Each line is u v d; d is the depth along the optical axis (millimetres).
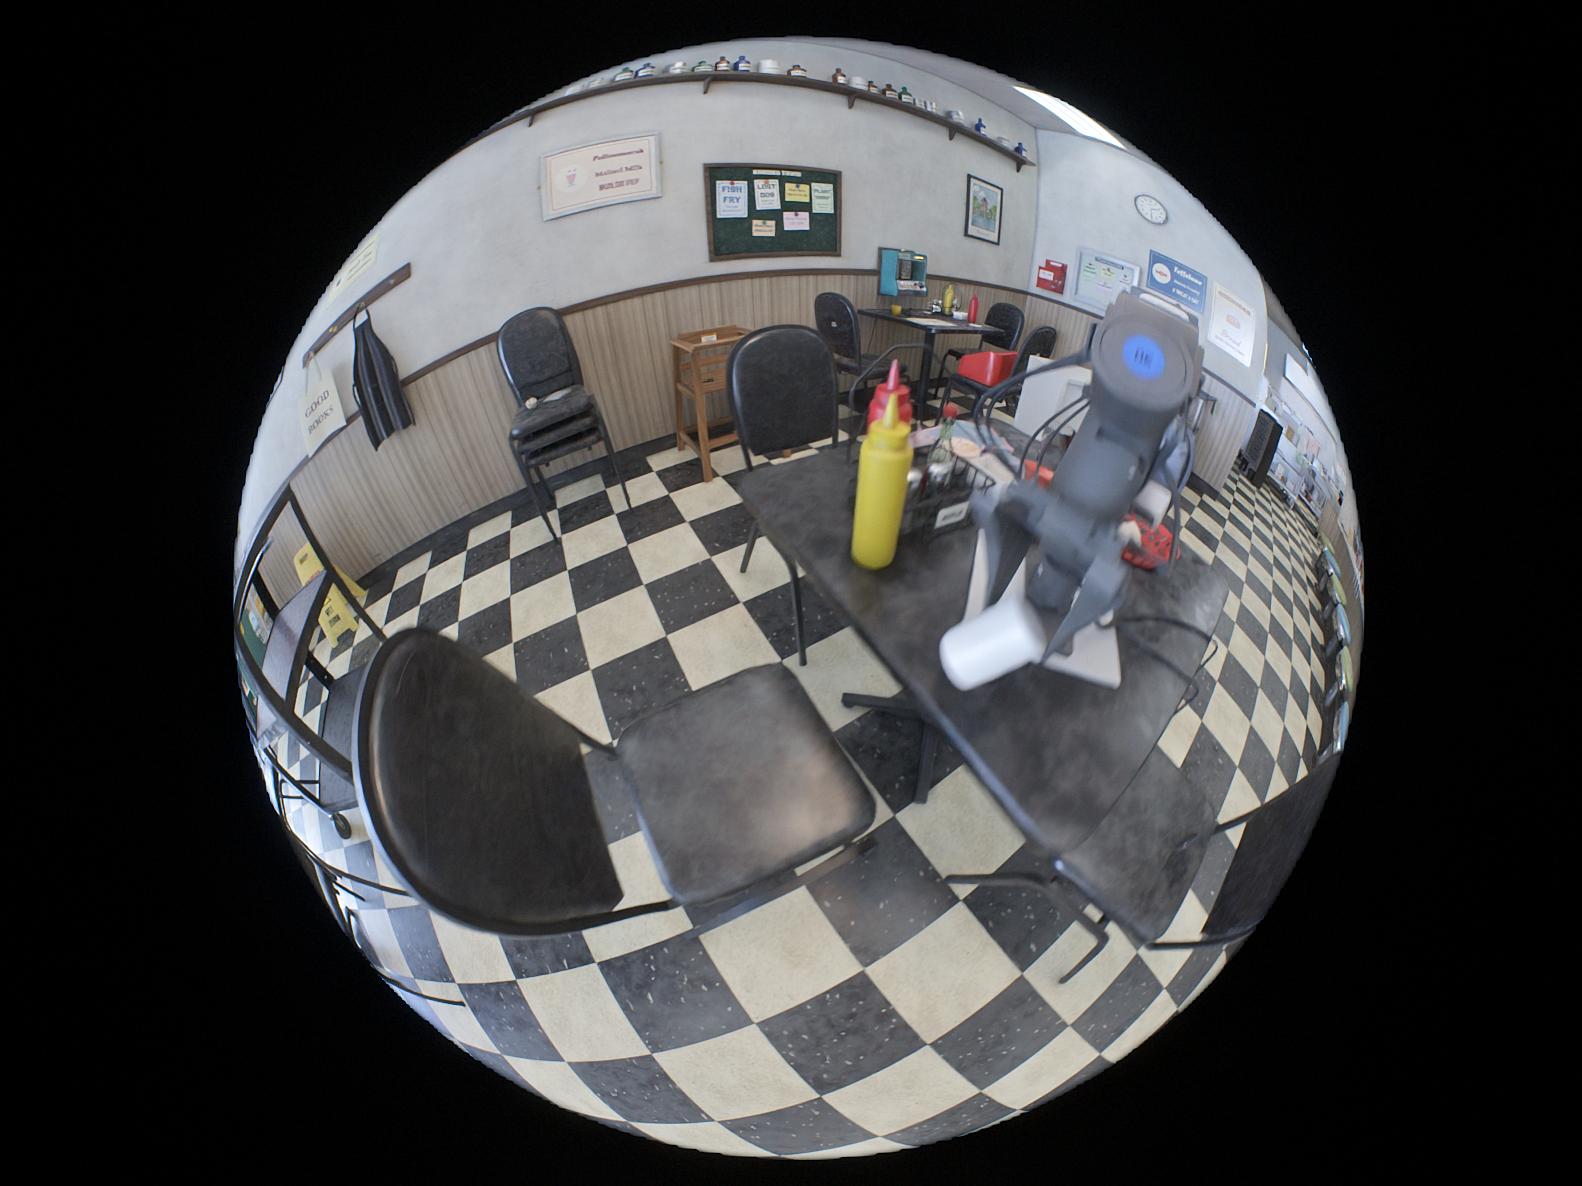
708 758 650
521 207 965
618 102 662
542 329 1412
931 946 725
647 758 644
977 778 369
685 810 585
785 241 1804
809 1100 408
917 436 759
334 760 547
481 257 1043
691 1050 522
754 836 559
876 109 1174
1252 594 1475
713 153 1212
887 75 856
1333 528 1636
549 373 1548
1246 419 1594
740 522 1849
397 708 245
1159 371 121
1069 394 1406
